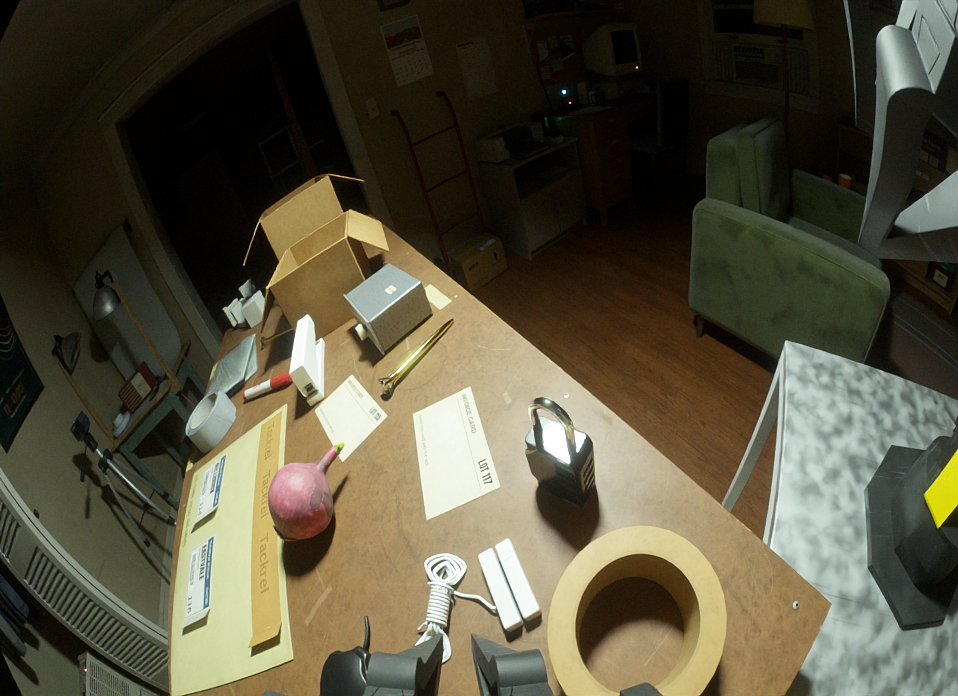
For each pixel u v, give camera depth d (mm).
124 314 1229
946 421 169
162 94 1506
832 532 212
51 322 673
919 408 214
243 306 764
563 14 1992
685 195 2527
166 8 730
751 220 947
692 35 2037
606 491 261
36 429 434
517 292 2149
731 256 1059
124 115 866
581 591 174
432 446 346
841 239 964
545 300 2005
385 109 1881
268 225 687
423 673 106
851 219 927
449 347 457
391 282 523
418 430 367
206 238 3530
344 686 176
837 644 140
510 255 2532
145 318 1345
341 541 289
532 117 2368
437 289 582
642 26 2374
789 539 234
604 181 2280
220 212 3535
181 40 925
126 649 482
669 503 236
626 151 2301
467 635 209
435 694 121
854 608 149
